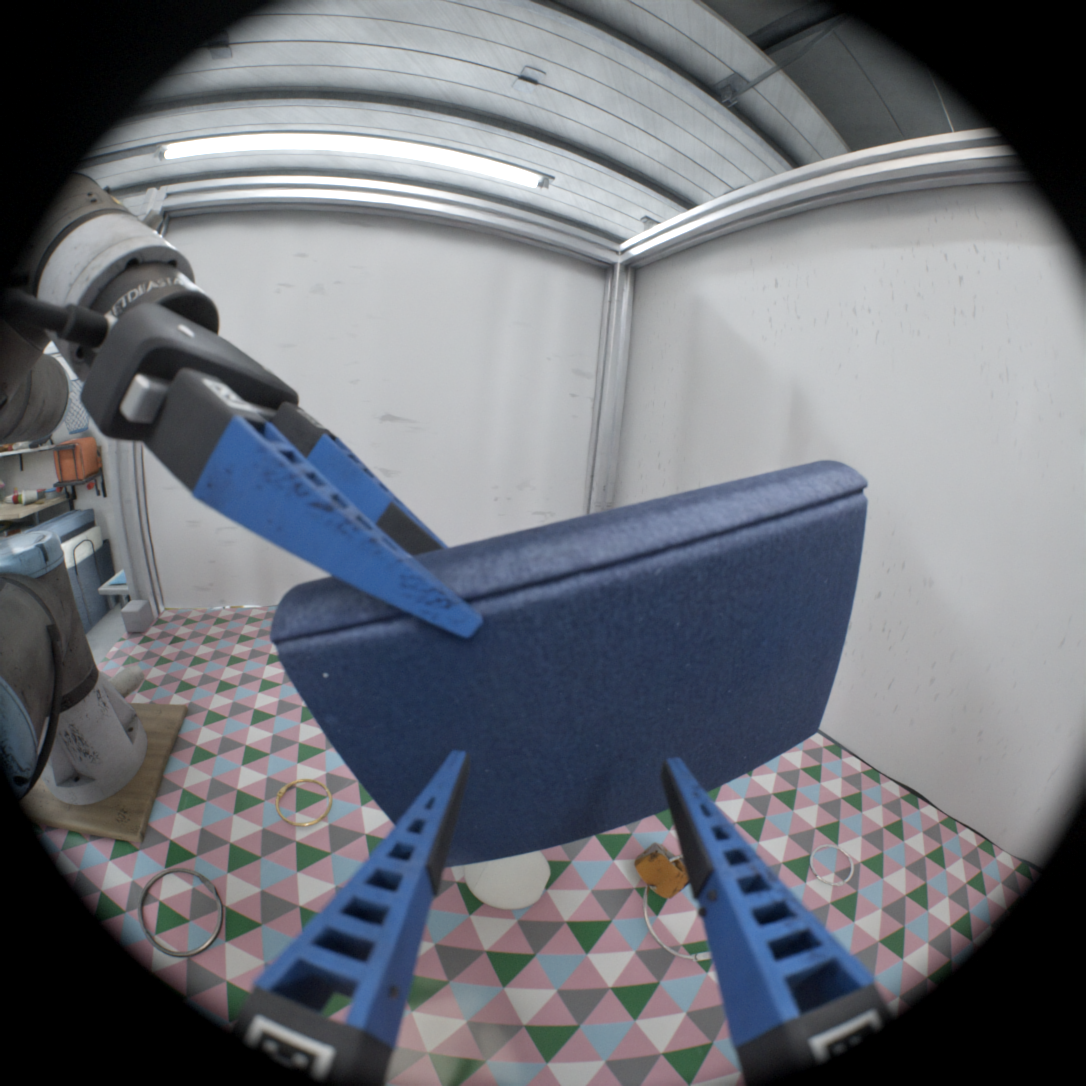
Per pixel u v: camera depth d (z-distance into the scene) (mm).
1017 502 171
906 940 90
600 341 649
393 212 422
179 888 104
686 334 523
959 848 140
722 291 448
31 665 72
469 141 1016
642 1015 99
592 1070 65
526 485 671
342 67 507
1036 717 130
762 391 418
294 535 78
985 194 113
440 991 109
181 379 59
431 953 133
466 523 635
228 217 318
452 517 619
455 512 620
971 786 170
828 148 685
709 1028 82
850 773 275
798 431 380
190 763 208
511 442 633
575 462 705
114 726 157
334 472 129
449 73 632
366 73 563
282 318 418
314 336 447
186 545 423
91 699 143
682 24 383
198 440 63
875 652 300
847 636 332
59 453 1081
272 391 116
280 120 661
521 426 635
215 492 67
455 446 591
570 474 707
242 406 74
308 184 333
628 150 1027
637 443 641
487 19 418
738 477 463
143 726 209
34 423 85
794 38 341
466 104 796
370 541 86
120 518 329
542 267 568
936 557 246
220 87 378
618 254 579
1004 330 153
